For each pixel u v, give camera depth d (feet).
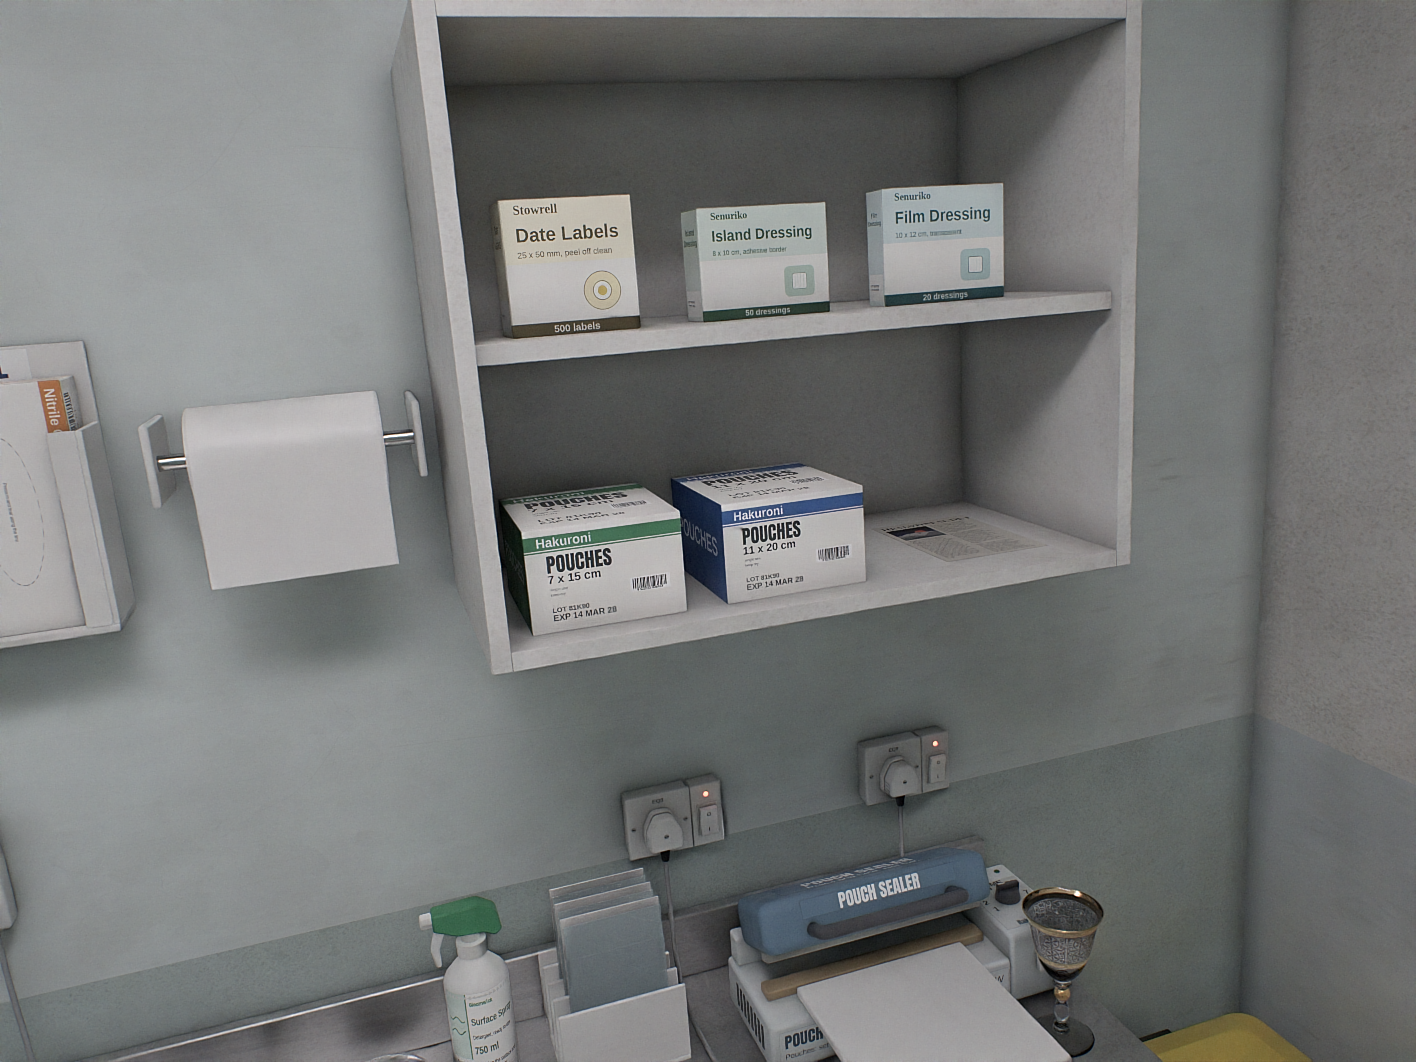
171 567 3.833
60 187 3.503
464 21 2.871
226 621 3.927
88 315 3.599
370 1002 4.323
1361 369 4.746
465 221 3.878
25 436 3.385
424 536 4.092
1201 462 5.186
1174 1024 5.885
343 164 3.752
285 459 3.464
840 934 4.044
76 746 3.851
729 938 4.798
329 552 3.563
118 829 3.952
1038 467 4.198
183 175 3.606
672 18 3.001
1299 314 5.012
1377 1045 5.163
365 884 4.288
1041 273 4.014
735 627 3.415
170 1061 4.115
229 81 3.594
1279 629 5.380
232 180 3.654
